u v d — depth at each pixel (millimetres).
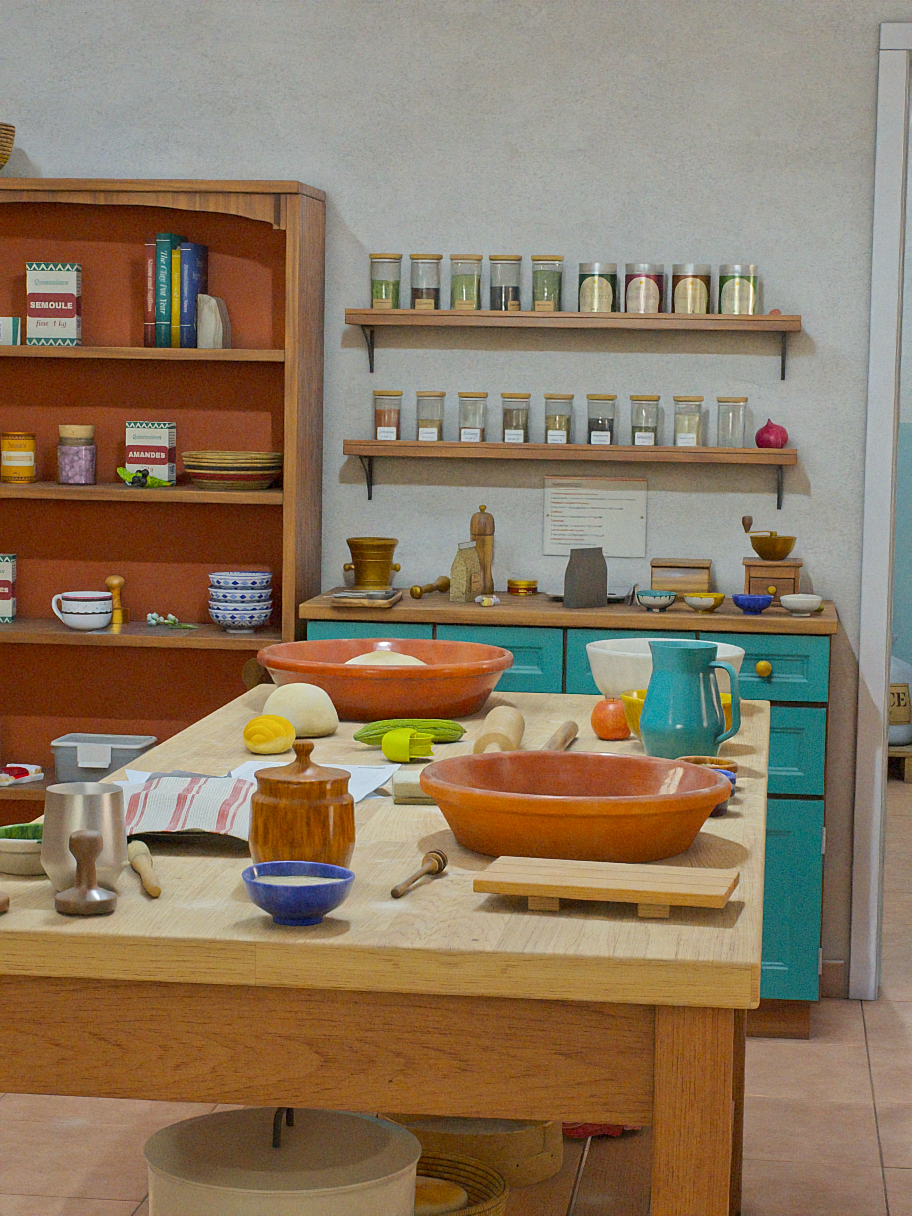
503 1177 3498
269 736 3549
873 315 5583
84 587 5854
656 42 5600
